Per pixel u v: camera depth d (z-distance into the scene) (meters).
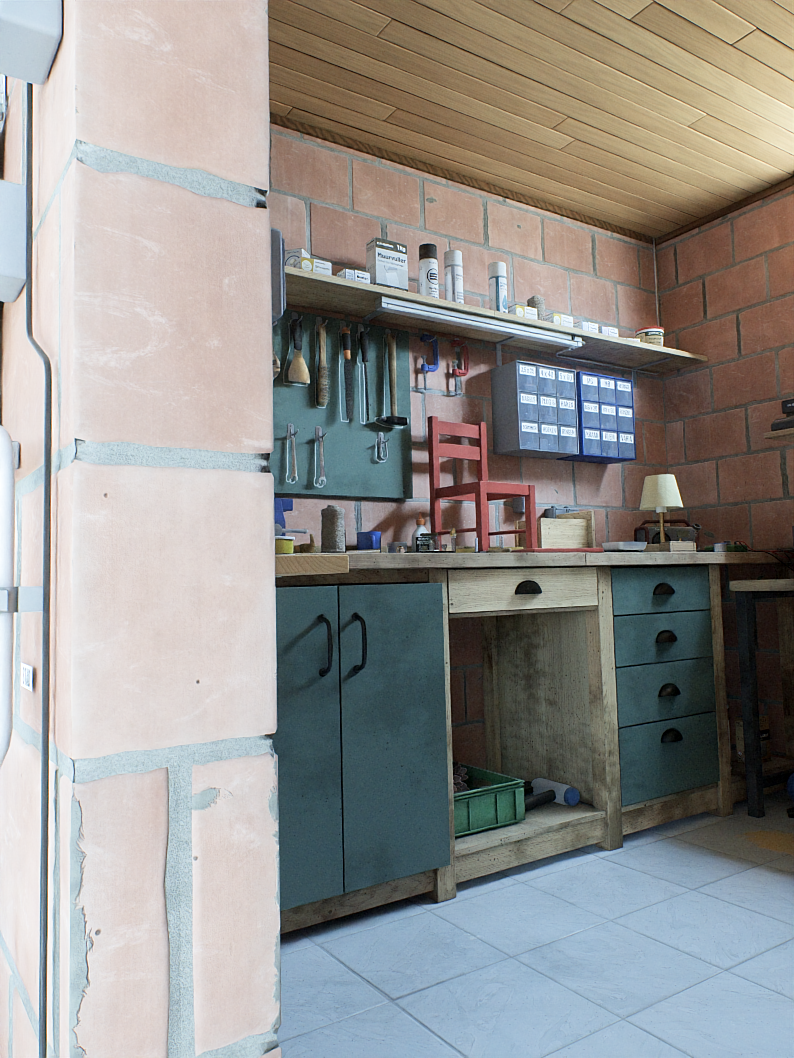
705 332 3.497
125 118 0.549
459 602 2.190
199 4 0.585
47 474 0.542
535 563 2.315
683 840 2.521
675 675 2.662
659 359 3.427
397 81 2.503
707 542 3.466
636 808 2.524
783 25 2.294
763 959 1.731
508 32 2.292
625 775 2.494
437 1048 1.432
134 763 0.521
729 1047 1.411
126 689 0.519
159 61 0.565
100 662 0.511
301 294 2.549
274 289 0.707
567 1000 1.583
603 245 3.525
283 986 1.668
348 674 1.962
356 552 2.126
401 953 1.802
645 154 2.975
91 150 0.536
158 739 0.528
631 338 3.280
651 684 2.594
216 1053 0.535
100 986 0.496
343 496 2.698
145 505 0.536
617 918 1.957
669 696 2.637
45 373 0.548
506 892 2.137
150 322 0.548
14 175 0.752
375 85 2.519
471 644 2.946
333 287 2.496
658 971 1.690
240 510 0.573
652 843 2.498
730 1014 1.517
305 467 2.602
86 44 0.537
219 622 0.557
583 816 2.398
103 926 0.500
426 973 1.707
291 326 2.615
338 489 2.664
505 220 3.211
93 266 0.528
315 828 1.881
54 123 0.592
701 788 2.705
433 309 2.688
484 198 3.161
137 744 0.521
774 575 3.208
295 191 2.687
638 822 2.531
